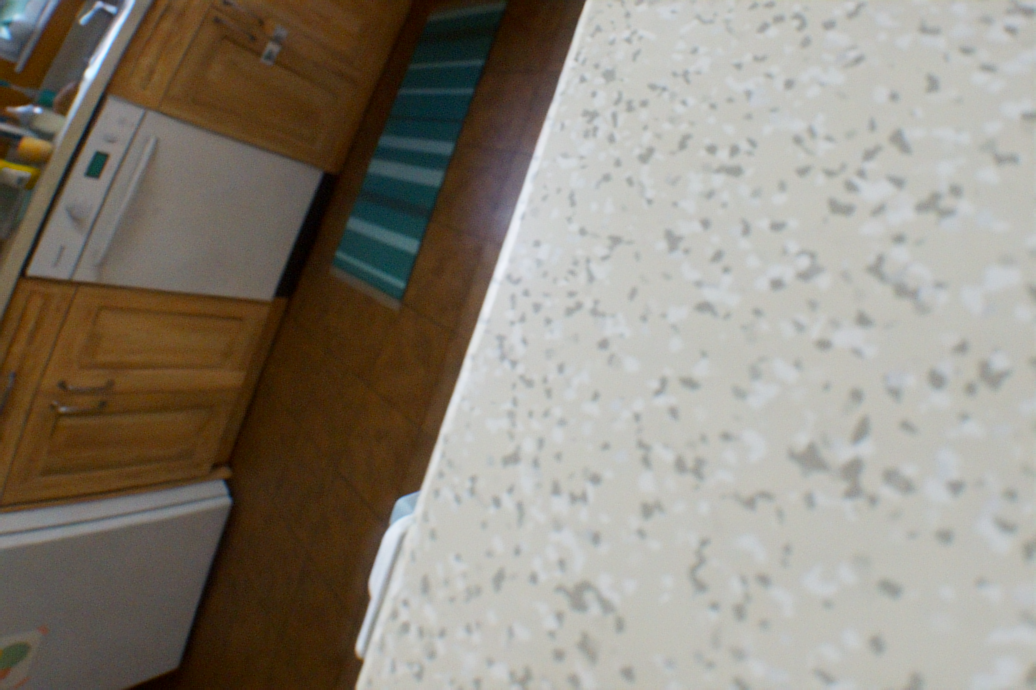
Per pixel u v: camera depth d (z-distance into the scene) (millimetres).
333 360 1542
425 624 82
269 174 1634
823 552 55
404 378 1323
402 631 84
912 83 67
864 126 70
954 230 59
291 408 1590
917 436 54
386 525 1177
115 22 1487
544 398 85
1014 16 62
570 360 85
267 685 1215
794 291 68
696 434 68
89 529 1193
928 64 67
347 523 1257
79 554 1167
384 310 1477
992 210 57
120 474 1354
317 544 1295
